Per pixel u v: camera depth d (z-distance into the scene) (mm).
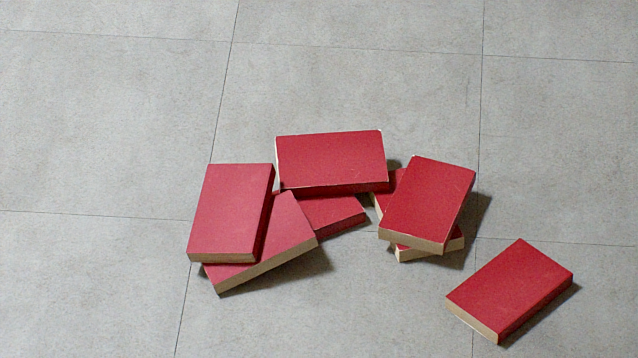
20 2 3447
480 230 3030
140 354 2844
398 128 3204
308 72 3308
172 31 3388
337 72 3308
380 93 3268
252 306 2913
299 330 2878
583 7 3436
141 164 3141
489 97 3260
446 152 3161
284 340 2864
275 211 2976
